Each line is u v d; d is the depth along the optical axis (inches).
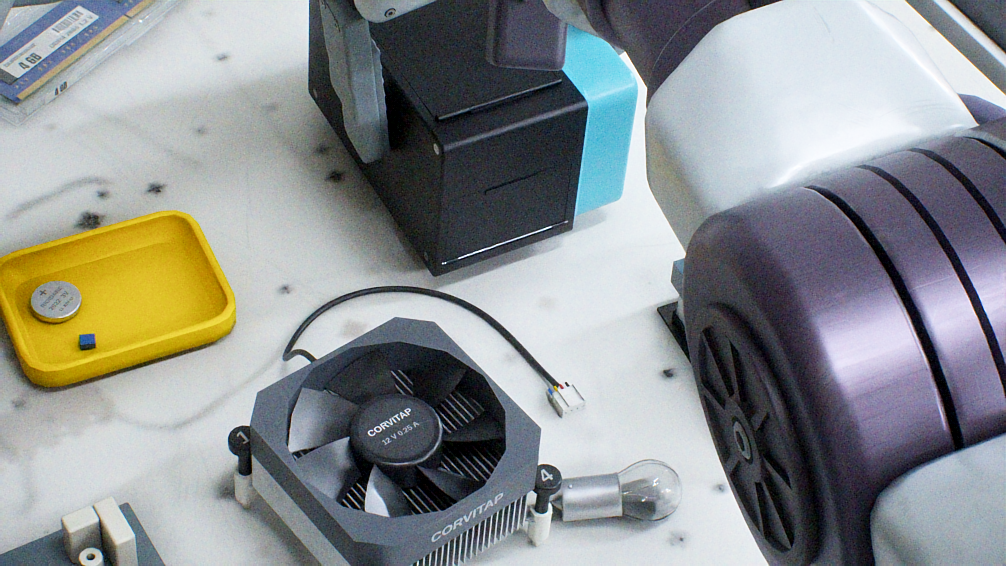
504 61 26.52
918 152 18.03
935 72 19.52
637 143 35.64
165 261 32.77
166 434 30.59
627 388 31.90
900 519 15.71
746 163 18.80
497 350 32.21
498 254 32.86
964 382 16.30
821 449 16.32
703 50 19.38
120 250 32.81
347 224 33.80
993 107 19.85
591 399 31.69
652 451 31.10
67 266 32.51
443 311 32.68
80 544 28.39
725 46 19.24
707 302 18.21
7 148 34.38
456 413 29.29
